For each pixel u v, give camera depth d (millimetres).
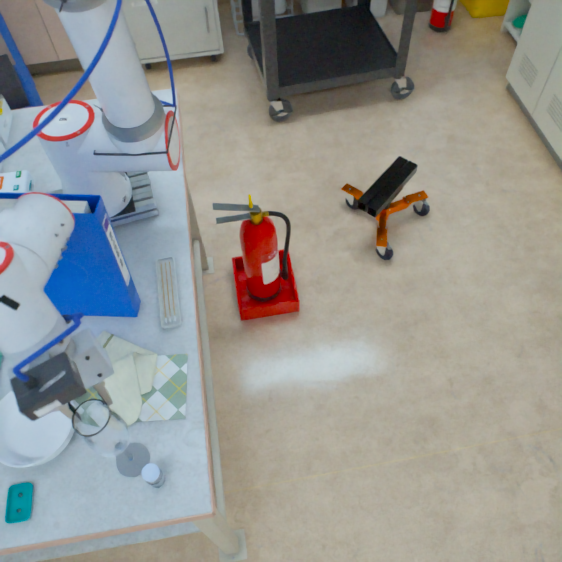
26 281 582
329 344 1859
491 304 1931
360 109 2567
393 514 1541
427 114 2533
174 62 2829
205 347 1645
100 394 731
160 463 881
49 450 893
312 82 2380
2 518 838
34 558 1305
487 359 1809
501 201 2210
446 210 2190
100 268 906
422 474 1602
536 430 1666
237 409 1735
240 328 1905
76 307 1015
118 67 818
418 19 2998
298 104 2601
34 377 572
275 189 2284
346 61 2468
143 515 836
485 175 2296
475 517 1529
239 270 2034
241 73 2756
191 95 2665
